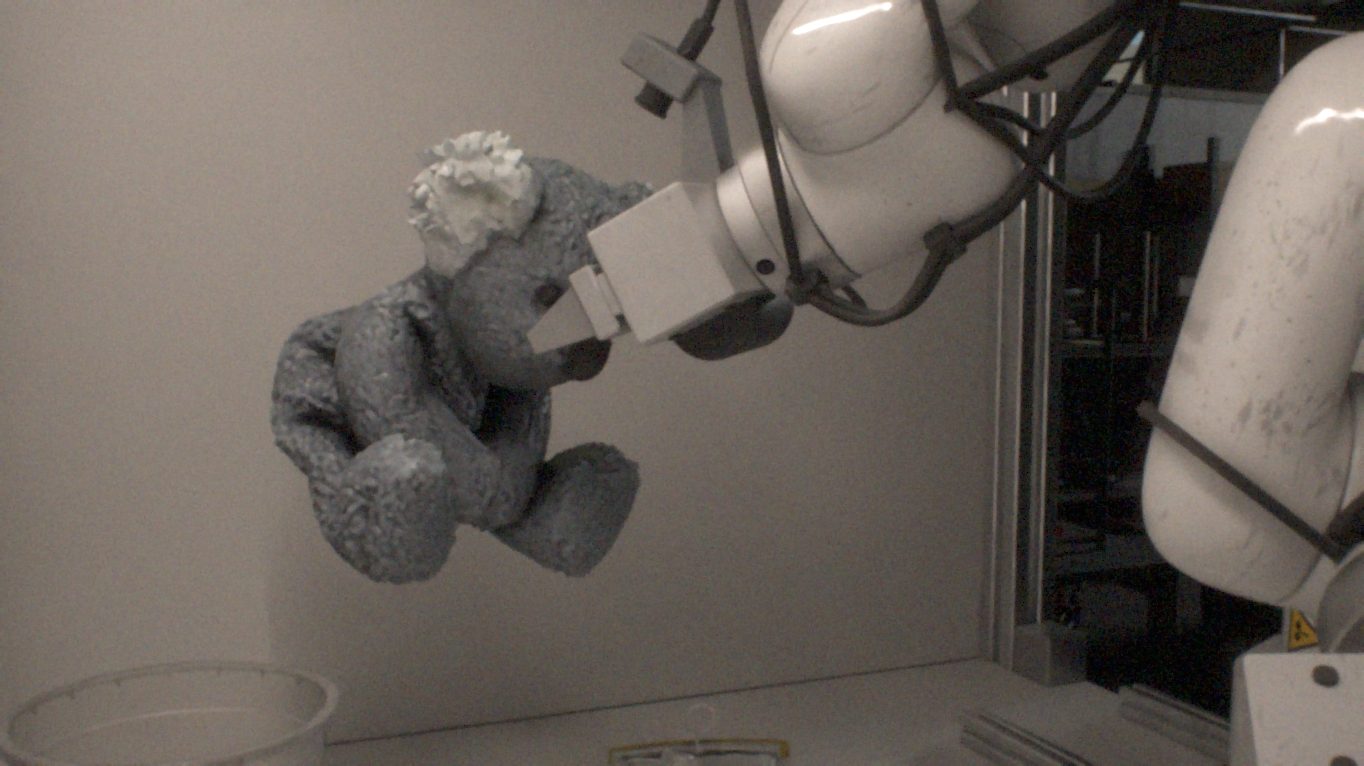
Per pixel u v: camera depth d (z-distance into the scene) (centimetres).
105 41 73.0
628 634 88.5
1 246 71.7
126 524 75.4
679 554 89.6
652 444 88.1
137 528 75.7
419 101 80.2
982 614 99.7
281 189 77.4
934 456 97.2
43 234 72.5
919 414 96.4
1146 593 328.8
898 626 97.2
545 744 81.5
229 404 77.2
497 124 82.2
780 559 92.7
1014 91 94.3
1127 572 312.9
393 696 82.5
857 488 94.8
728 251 53.5
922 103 49.2
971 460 98.6
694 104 56.3
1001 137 50.6
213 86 75.4
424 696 83.3
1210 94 648.8
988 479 98.6
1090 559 320.2
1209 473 36.9
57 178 72.6
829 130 49.4
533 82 82.9
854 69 47.8
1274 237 35.8
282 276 77.8
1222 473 36.1
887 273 94.4
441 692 83.7
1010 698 90.7
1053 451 96.6
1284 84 37.6
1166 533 38.8
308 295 78.5
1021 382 95.0
